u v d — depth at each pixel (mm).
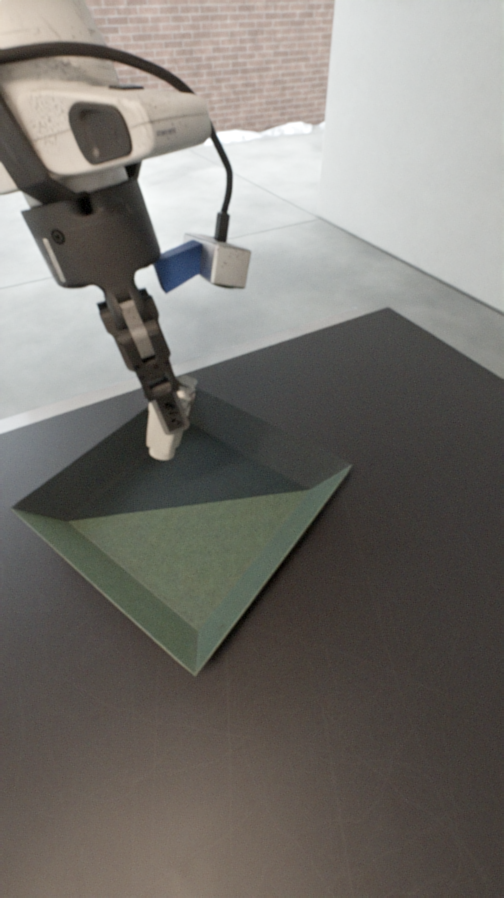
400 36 2209
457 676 318
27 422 535
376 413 528
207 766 283
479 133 2026
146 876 248
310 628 345
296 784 276
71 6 188
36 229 233
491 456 474
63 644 341
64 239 230
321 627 346
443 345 632
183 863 251
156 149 188
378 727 297
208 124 219
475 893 240
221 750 289
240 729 298
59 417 536
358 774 279
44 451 494
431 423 514
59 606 363
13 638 345
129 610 326
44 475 468
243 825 262
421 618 349
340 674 321
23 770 284
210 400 505
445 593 364
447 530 408
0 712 308
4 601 367
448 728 295
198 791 274
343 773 279
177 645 312
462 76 2002
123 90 194
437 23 2018
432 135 2248
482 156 2052
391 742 290
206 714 304
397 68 2291
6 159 199
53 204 219
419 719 299
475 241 2245
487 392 553
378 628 344
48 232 230
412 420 518
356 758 285
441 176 2287
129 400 557
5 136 190
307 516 388
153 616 334
